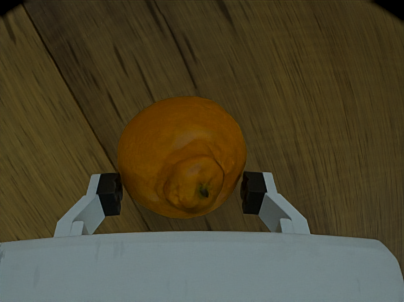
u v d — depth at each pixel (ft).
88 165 0.592
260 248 0.387
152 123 0.411
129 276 0.364
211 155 0.404
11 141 0.516
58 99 0.484
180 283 0.363
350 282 0.375
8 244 0.380
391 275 0.383
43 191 0.609
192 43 0.451
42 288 0.354
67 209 0.648
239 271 0.373
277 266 0.378
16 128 0.501
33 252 0.373
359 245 0.400
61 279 0.359
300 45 0.458
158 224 0.709
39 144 0.538
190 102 0.414
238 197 0.689
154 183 0.442
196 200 0.416
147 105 0.530
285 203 0.457
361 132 0.596
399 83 0.500
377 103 0.543
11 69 0.409
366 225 0.771
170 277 0.366
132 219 0.690
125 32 0.416
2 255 0.370
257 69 0.498
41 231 0.669
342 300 0.365
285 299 0.361
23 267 0.364
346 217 0.750
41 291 0.352
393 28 0.395
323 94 0.536
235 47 0.462
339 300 0.364
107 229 0.697
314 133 0.599
